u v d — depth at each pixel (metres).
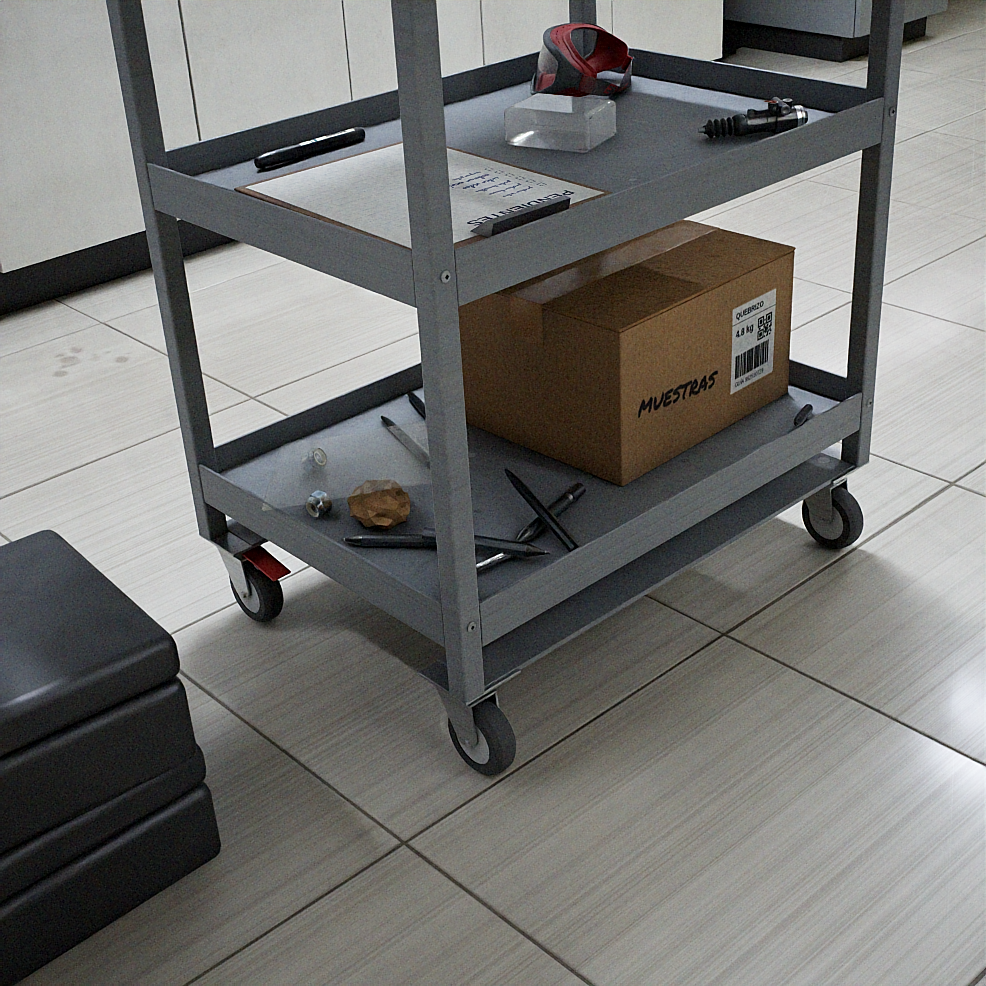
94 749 1.164
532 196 1.329
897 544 1.730
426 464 1.585
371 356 2.299
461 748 1.422
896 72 1.462
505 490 1.536
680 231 1.681
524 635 1.409
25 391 2.251
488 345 1.595
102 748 1.169
